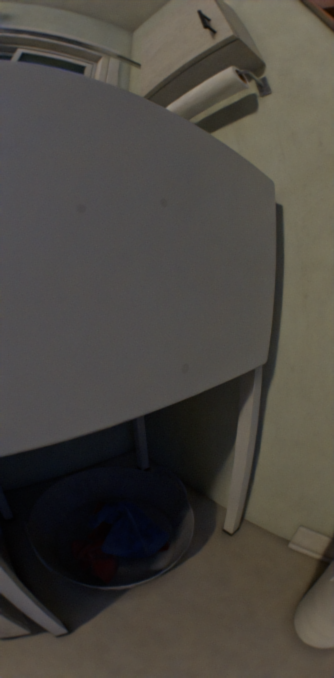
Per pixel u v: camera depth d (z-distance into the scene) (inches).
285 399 17.71
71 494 23.20
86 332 7.16
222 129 18.65
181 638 6.98
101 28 22.14
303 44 8.29
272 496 18.35
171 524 20.95
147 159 7.52
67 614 8.63
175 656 5.04
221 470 23.55
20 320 5.84
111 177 6.82
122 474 26.26
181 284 9.42
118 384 8.16
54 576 12.74
